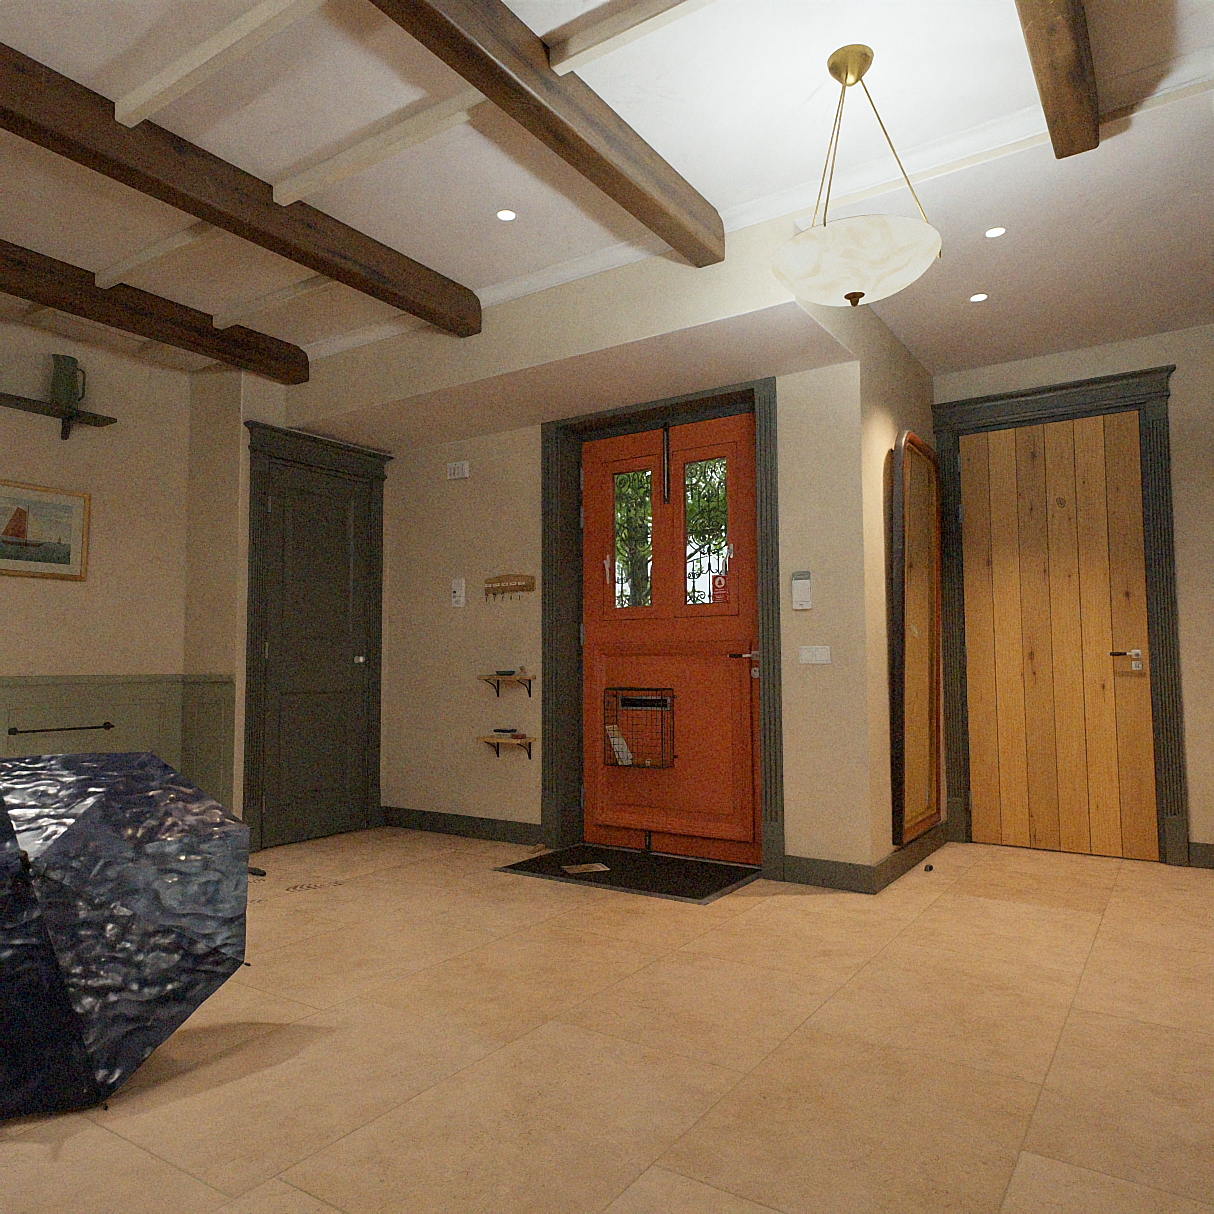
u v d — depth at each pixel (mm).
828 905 3637
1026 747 4781
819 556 4041
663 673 4675
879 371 4239
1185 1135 1877
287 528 5045
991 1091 2061
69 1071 1992
